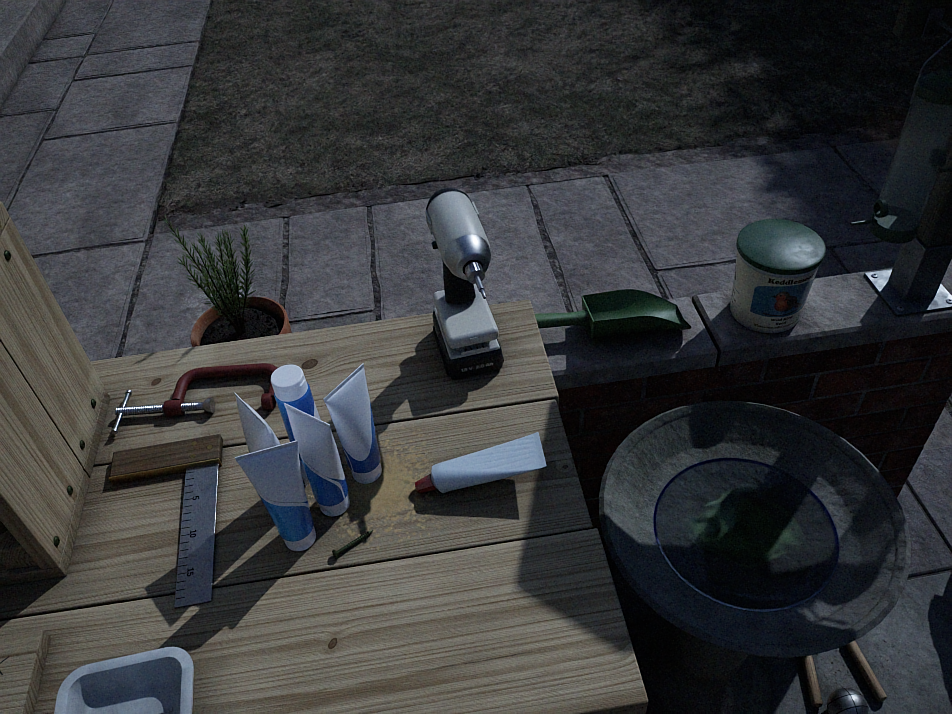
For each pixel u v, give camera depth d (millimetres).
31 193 3256
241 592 869
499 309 1177
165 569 894
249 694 787
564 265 2718
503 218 2933
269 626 838
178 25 4446
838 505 1213
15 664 801
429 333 1148
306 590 866
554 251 2783
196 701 785
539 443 937
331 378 1095
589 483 1611
